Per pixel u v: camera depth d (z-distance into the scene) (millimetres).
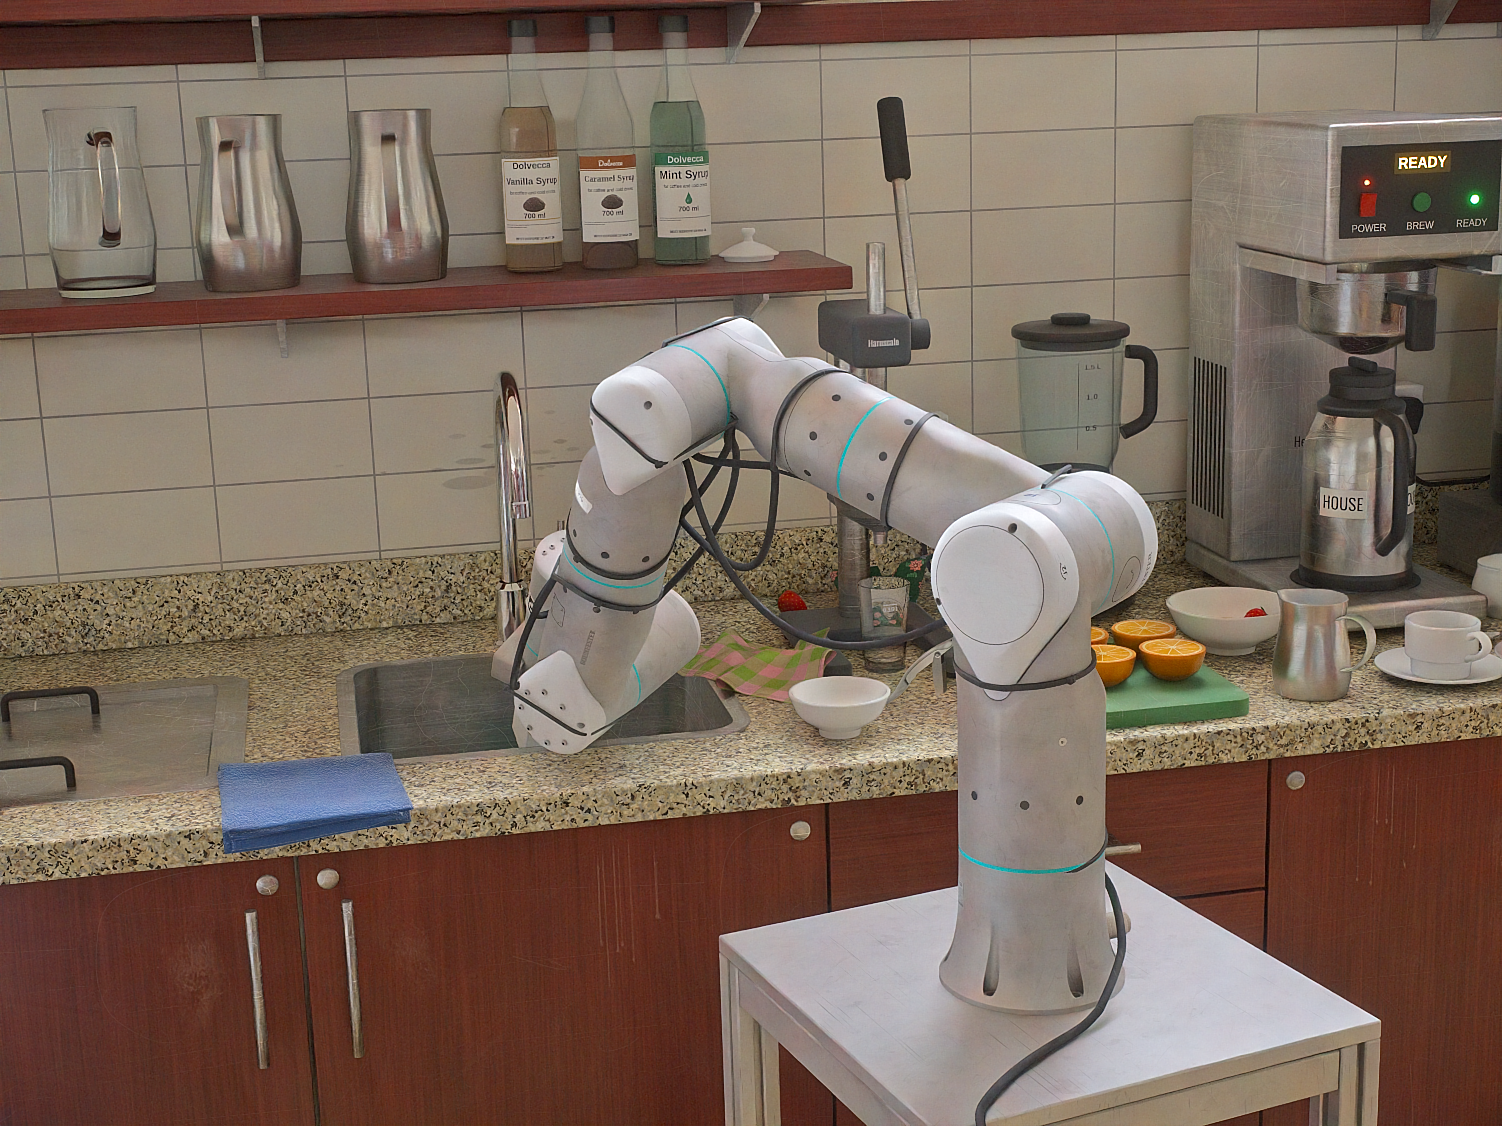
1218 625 2538
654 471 1963
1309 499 2700
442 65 2695
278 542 2786
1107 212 2911
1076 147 2882
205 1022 2208
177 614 2767
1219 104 2909
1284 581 2739
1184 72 2889
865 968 1910
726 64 2765
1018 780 1781
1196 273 2872
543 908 2255
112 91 2624
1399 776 2425
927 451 1869
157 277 2683
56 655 2744
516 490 2483
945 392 2921
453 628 2813
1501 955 2504
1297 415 2814
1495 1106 2549
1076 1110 1669
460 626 2822
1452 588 2680
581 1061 2302
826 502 2922
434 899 2228
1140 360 2967
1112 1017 1800
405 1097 2271
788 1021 1866
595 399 1969
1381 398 2653
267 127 2521
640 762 2267
